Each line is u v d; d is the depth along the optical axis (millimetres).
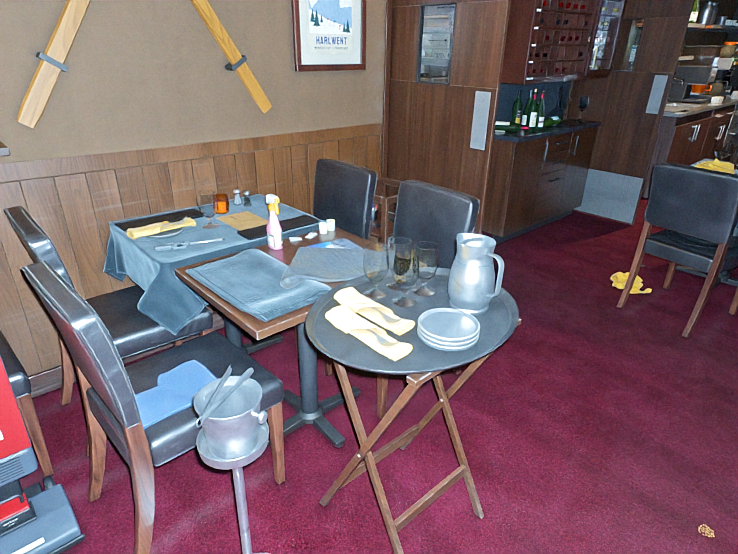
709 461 2044
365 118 3138
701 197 2697
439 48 10616
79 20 1959
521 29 3486
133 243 2054
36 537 1610
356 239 2168
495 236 4140
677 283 3558
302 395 2120
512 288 3438
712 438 2163
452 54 2755
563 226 4640
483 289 1423
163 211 2459
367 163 3274
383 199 2804
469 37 2646
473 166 2843
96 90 2108
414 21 2899
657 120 4282
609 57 4331
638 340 2860
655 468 2001
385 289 1610
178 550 1646
